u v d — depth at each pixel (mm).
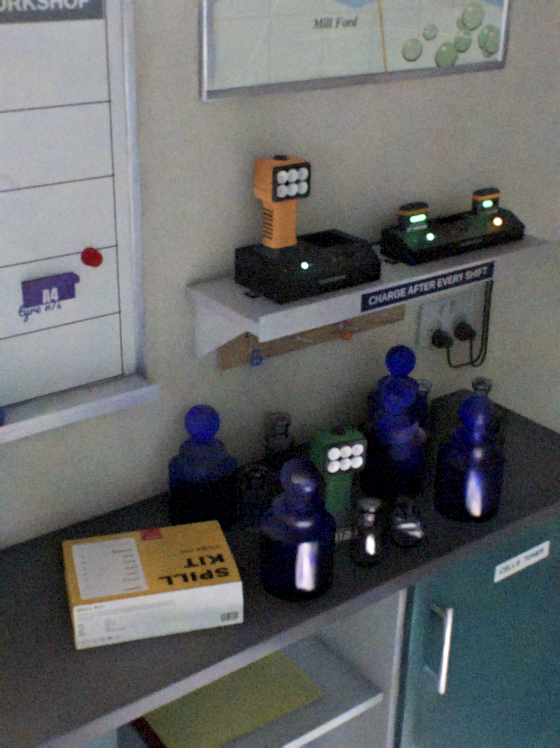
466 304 2056
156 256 1581
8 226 1399
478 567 1696
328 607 1478
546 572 1836
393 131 1788
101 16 1375
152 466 1722
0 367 1466
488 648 1806
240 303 1561
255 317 1510
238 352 1730
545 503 1748
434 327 2020
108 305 1539
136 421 1668
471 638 1760
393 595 1639
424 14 1727
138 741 1613
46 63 1352
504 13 1835
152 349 1637
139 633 1400
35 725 1256
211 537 1508
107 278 1522
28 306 1451
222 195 1616
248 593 1504
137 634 1400
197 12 1478
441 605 1668
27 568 1548
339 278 1608
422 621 1651
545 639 1920
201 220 1608
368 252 1652
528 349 2254
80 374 1552
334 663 1788
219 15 1492
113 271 1524
